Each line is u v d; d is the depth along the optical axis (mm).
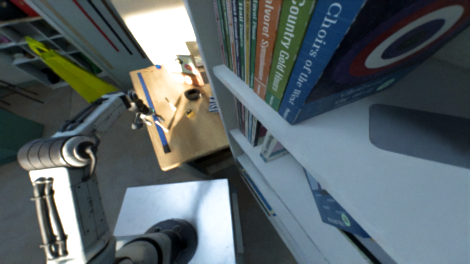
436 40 121
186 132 746
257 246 1042
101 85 1696
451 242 99
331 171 132
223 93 307
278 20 104
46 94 2242
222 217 544
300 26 91
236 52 182
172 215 556
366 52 94
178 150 685
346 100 163
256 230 1098
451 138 143
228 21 160
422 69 211
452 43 208
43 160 213
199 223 536
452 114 162
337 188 123
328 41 82
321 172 132
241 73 203
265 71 150
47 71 2223
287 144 155
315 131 158
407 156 136
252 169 690
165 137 732
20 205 1291
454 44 207
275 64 131
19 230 1177
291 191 349
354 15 66
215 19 185
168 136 736
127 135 1693
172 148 694
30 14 1667
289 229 547
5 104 2147
